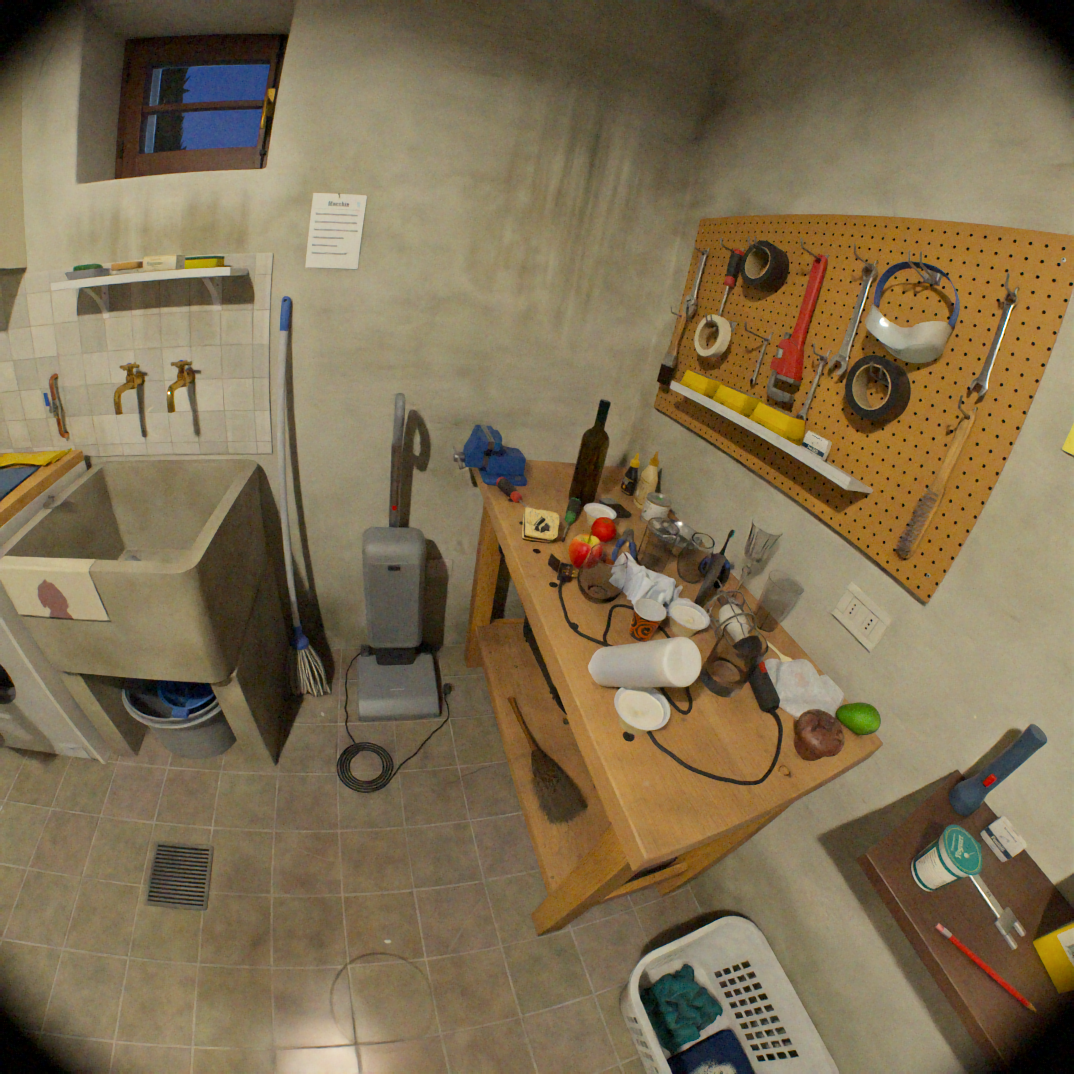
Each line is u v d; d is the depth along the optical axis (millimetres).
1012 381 392
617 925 944
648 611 792
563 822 1017
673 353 1166
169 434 1057
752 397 883
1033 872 282
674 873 920
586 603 841
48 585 610
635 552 1020
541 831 985
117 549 1081
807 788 521
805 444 750
